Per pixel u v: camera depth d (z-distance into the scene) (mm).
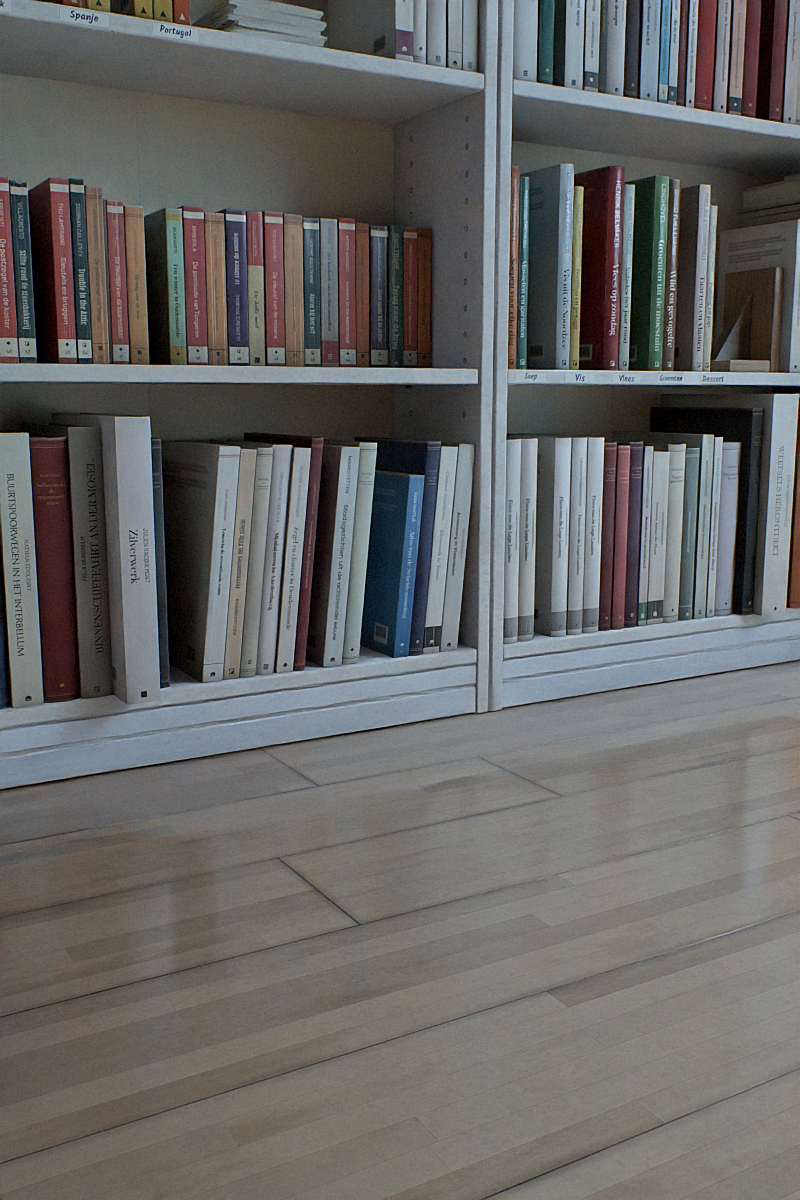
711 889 970
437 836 1085
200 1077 704
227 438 1492
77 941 877
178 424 1457
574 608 1561
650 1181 611
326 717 1389
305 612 1356
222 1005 786
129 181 1380
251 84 1337
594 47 1438
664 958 852
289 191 1482
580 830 1100
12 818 1131
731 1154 632
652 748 1354
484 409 1430
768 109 1605
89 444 1201
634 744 1369
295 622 1353
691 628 1667
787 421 1666
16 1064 717
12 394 1351
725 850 1053
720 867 1015
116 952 860
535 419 1730
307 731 1379
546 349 1502
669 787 1220
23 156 1317
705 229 1574
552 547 1534
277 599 1340
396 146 1539
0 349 1141
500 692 1510
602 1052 730
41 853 1045
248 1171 619
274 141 1462
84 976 825
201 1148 637
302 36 1250
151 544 1204
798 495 1734
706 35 1525
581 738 1393
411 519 1411
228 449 1278
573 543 1544
